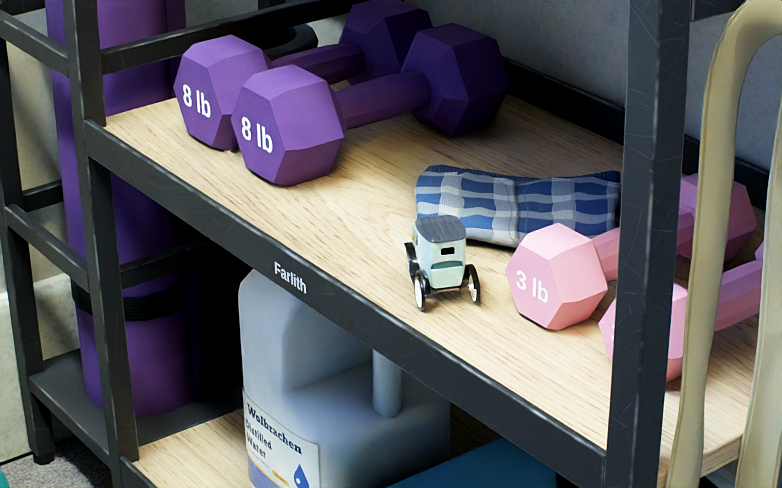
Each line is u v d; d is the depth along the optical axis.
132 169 1.285
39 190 1.583
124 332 1.442
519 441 0.956
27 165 1.606
